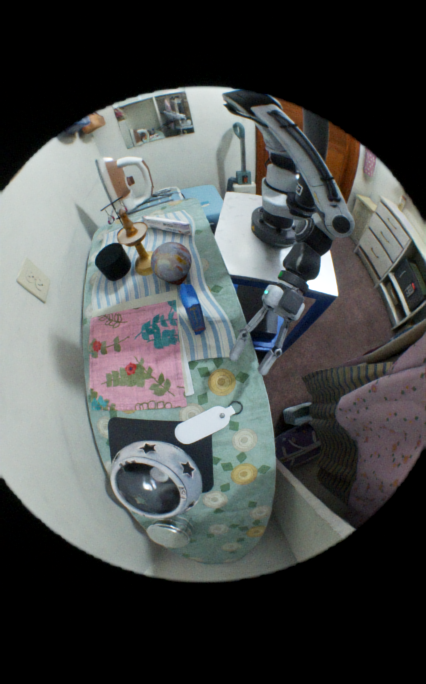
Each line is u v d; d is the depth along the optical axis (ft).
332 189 0.466
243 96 0.189
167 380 1.176
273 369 3.994
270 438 1.017
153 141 2.174
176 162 2.861
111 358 1.250
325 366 3.861
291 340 2.900
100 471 1.178
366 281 4.391
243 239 1.839
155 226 1.547
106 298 1.423
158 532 0.634
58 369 1.179
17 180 0.370
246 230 1.879
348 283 4.427
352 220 0.536
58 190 1.132
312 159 0.403
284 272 0.804
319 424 1.717
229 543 0.733
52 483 0.599
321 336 4.082
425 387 0.254
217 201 2.971
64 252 1.438
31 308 0.966
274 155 0.941
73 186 1.426
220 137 2.322
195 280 1.375
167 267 1.136
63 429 1.004
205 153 2.738
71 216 1.515
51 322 1.199
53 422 0.930
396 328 3.804
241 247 1.806
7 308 0.702
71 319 1.497
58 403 1.061
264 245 1.794
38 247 1.021
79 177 1.515
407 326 3.089
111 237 1.663
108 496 1.067
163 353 1.225
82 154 1.367
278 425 3.612
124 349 1.262
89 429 1.316
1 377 0.569
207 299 1.322
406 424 0.348
